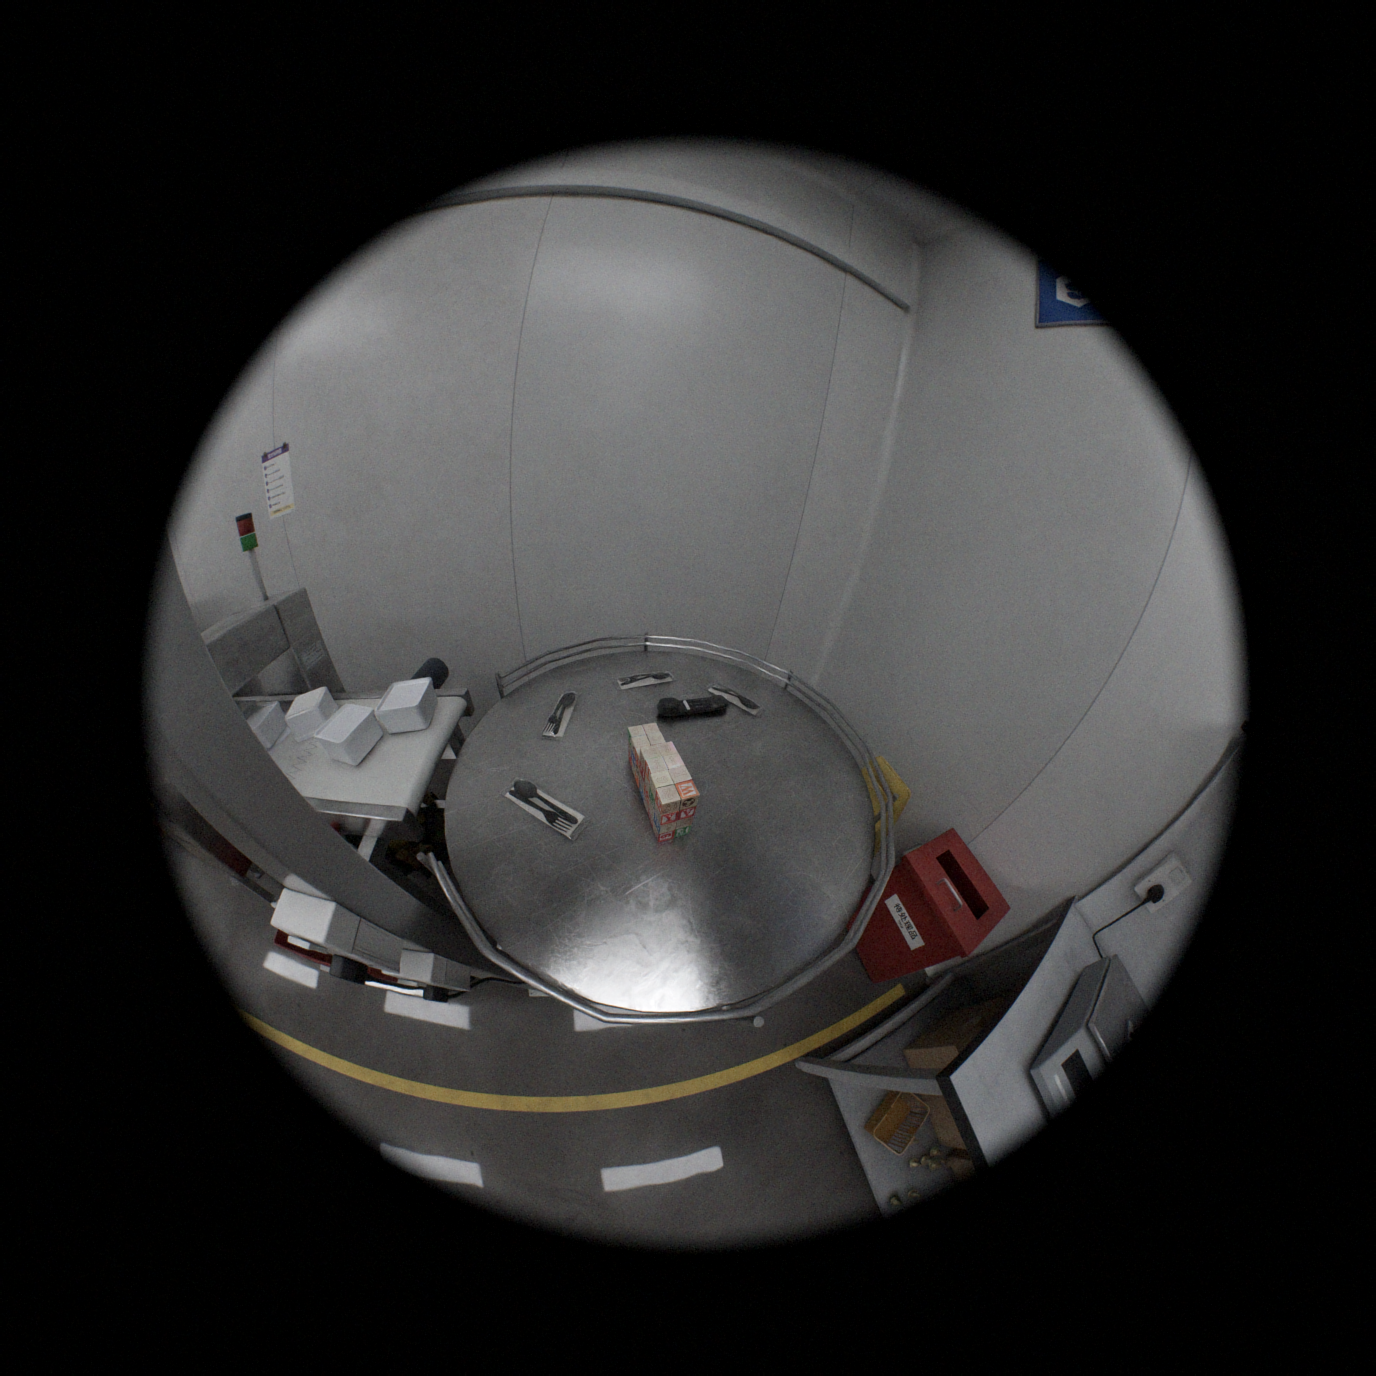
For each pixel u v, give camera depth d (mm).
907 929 683
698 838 508
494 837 430
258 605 315
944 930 559
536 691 784
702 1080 508
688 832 511
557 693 791
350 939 124
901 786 896
